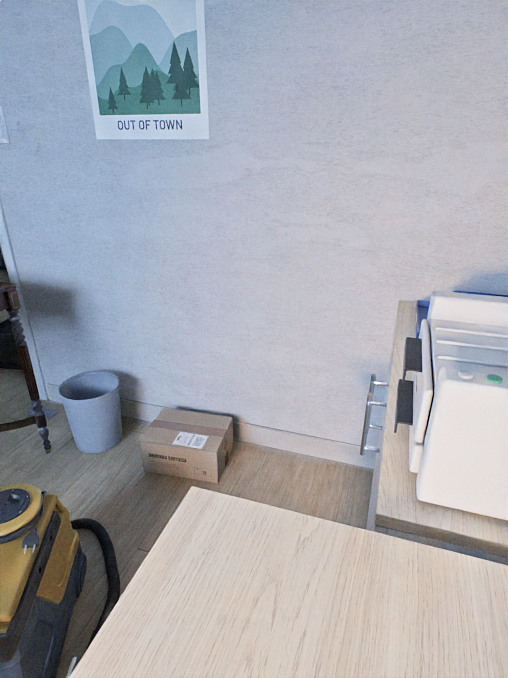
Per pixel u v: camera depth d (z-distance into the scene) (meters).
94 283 1.771
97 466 1.715
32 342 2.008
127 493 1.585
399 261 1.357
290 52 1.221
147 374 1.882
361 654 0.409
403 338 1.113
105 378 1.856
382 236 1.343
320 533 0.533
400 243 1.335
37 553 0.989
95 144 1.521
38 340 2.009
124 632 0.427
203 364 1.764
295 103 1.269
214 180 1.439
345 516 1.488
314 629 0.430
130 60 1.365
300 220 1.403
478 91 1.123
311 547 0.515
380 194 1.296
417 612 0.445
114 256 1.687
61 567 1.113
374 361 1.521
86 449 1.773
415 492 0.634
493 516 0.581
